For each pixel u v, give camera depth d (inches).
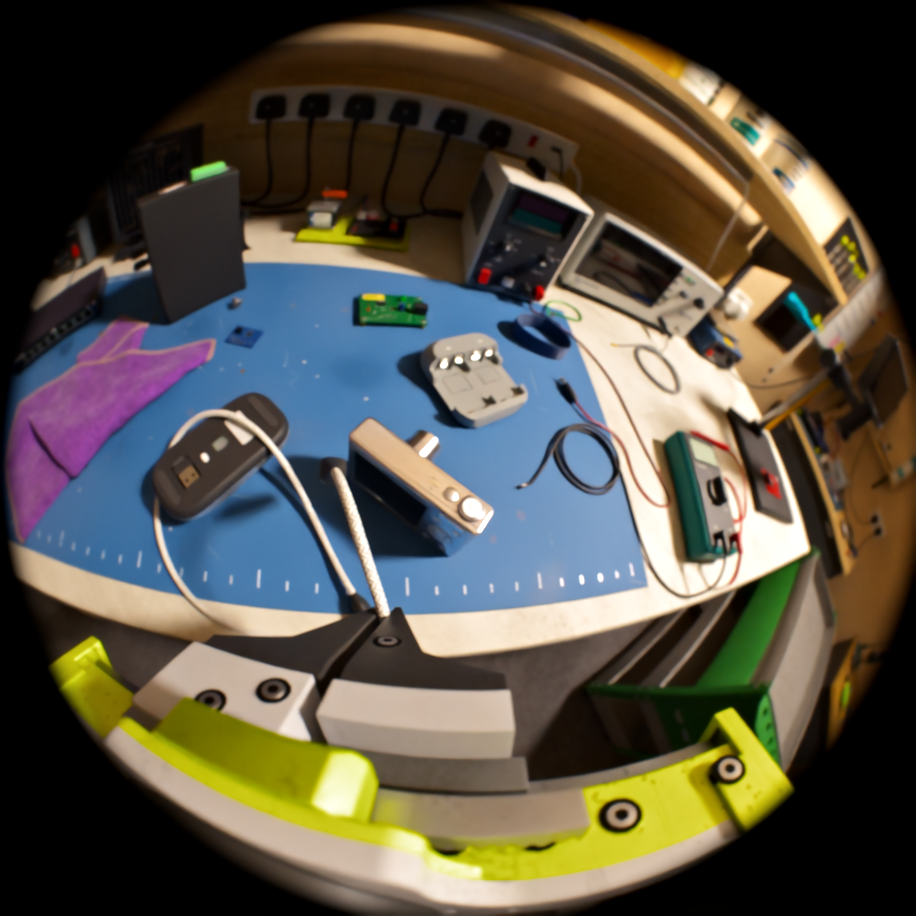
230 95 7.87
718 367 23.63
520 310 15.94
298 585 7.48
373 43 8.08
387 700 2.14
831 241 15.43
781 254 17.49
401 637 3.48
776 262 18.34
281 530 7.95
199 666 2.03
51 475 5.10
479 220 13.86
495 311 15.19
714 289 16.80
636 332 19.78
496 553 9.57
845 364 11.20
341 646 3.05
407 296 13.34
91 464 6.22
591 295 20.14
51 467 5.18
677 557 11.81
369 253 14.97
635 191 17.84
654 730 27.86
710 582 11.82
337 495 8.91
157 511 6.64
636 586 10.48
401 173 18.05
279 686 2.07
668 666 31.33
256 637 2.88
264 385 9.68
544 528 10.45
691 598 11.09
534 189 10.77
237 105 8.84
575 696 40.20
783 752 13.68
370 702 2.09
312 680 2.29
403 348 12.20
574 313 17.88
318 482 8.90
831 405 42.89
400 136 13.24
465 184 19.37
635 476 12.90
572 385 14.27
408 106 11.21
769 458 18.64
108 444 6.75
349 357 11.24
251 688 1.98
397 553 8.71
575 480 11.76
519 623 8.84
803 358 34.88
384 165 17.25
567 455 12.20
